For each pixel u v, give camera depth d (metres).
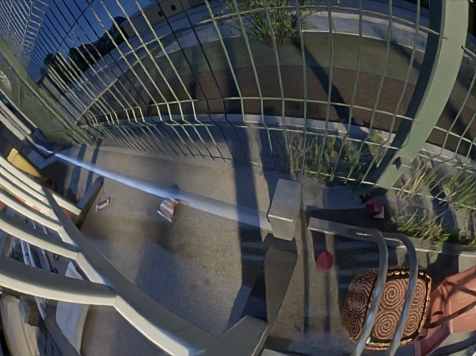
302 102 0.871
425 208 0.406
